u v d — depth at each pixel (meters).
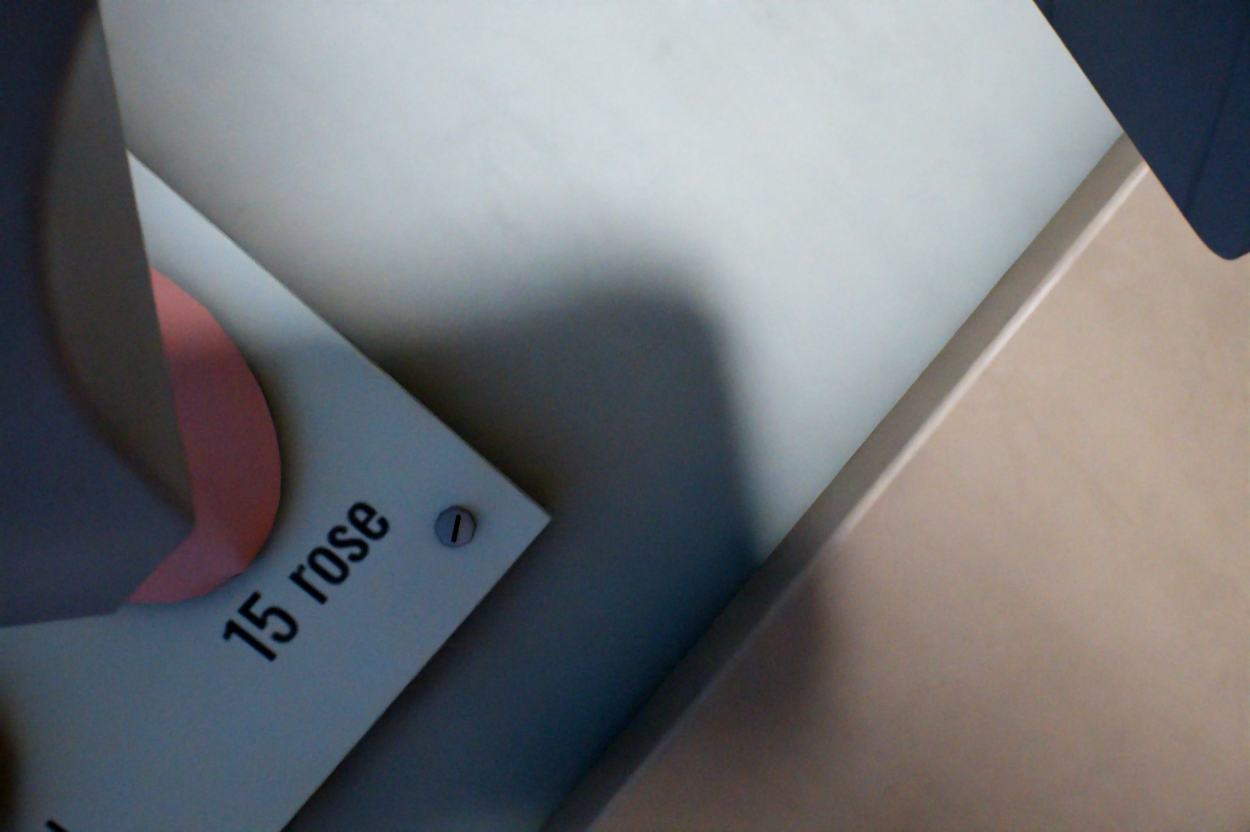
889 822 0.188
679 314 0.198
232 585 0.176
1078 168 0.214
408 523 0.181
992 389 0.188
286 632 0.178
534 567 0.195
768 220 0.201
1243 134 0.072
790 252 0.202
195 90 0.179
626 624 0.199
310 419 0.177
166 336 0.168
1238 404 0.199
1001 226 0.211
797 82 0.201
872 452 0.195
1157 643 0.197
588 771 0.193
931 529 0.187
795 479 0.205
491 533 0.184
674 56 0.196
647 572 0.199
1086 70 0.094
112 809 0.173
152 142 0.178
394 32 0.185
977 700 0.190
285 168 0.183
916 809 0.189
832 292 0.204
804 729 0.183
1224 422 0.198
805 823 0.184
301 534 0.178
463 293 0.190
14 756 0.170
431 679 0.192
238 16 0.180
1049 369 0.190
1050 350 0.190
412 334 0.188
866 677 0.185
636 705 0.200
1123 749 0.197
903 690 0.187
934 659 0.188
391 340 0.188
